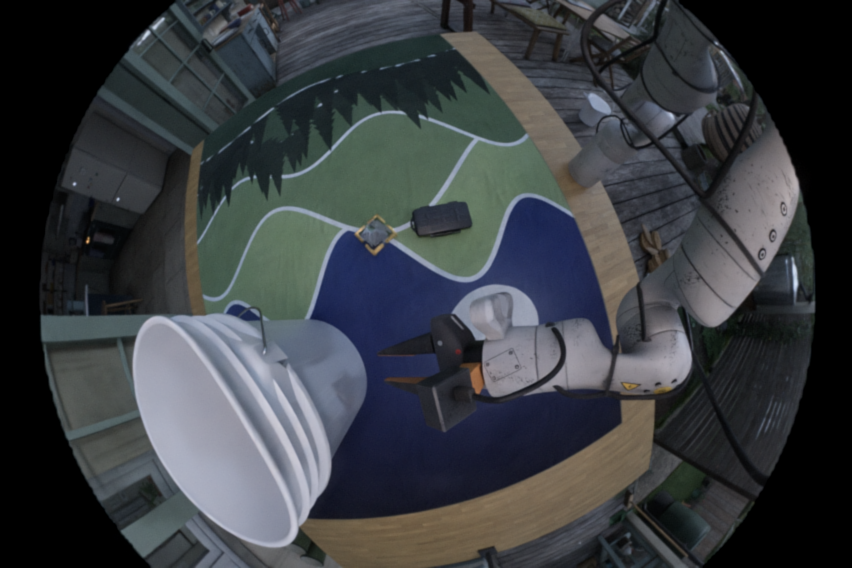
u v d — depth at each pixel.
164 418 0.167
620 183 1.386
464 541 0.468
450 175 0.502
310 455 0.183
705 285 0.076
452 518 0.473
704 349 1.316
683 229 1.365
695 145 1.090
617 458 0.469
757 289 0.759
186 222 0.515
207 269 0.506
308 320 0.450
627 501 1.218
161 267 1.427
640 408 0.474
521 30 1.471
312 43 1.503
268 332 0.263
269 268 0.502
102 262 1.177
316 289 0.498
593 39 0.954
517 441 0.480
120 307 1.181
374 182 0.504
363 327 0.494
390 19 1.497
